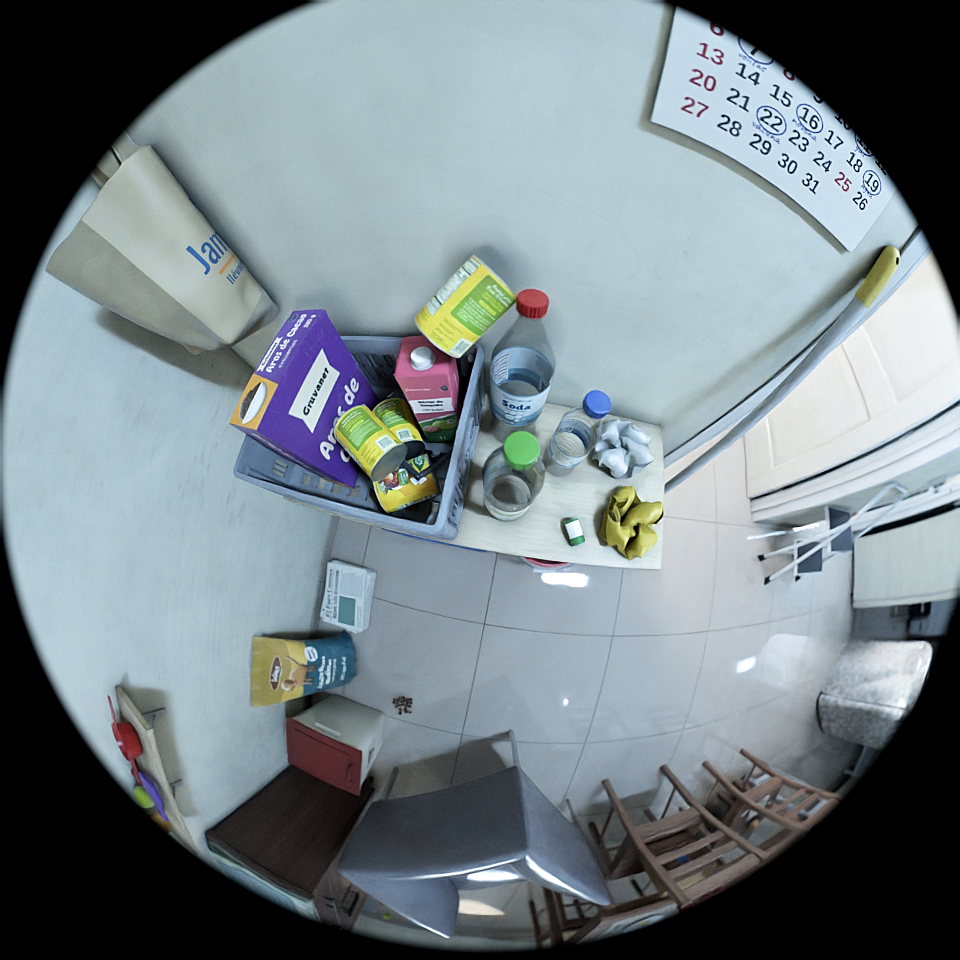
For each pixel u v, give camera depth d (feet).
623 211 0.646
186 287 0.631
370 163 0.570
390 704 3.147
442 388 1.210
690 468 1.747
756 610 3.386
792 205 0.303
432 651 3.481
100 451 0.640
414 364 1.108
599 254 0.841
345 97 0.307
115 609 0.612
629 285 0.933
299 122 0.347
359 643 3.480
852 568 3.242
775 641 3.080
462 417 1.276
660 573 3.790
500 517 1.481
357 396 1.527
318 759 1.819
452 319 0.907
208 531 1.689
